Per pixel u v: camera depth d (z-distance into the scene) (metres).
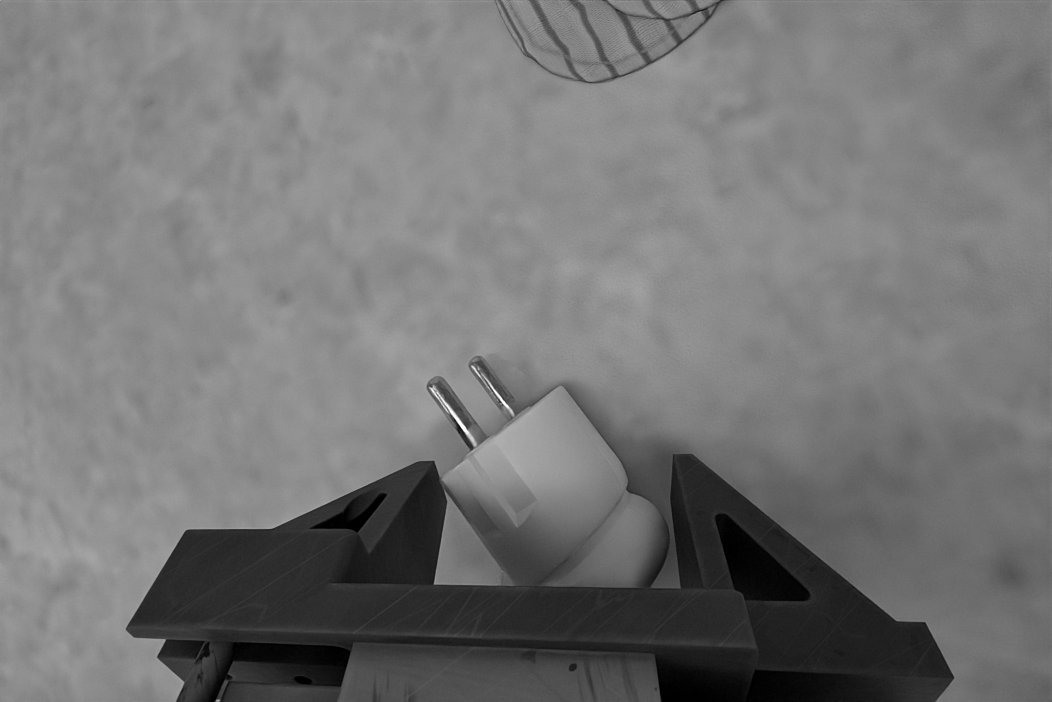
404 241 0.154
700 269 0.137
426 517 0.122
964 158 0.124
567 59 0.141
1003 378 0.123
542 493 0.110
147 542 0.176
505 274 0.148
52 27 0.180
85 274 0.179
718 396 0.136
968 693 0.126
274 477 0.165
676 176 0.138
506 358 0.148
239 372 0.167
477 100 0.149
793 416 0.133
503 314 0.148
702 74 0.136
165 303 0.172
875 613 0.087
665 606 0.069
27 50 0.183
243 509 0.168
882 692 0.084
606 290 0.142
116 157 0.176
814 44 0.130
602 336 0.143
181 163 0.170
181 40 0.169
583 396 0.144
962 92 0.124
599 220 0.142
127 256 0.175
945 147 0.125
